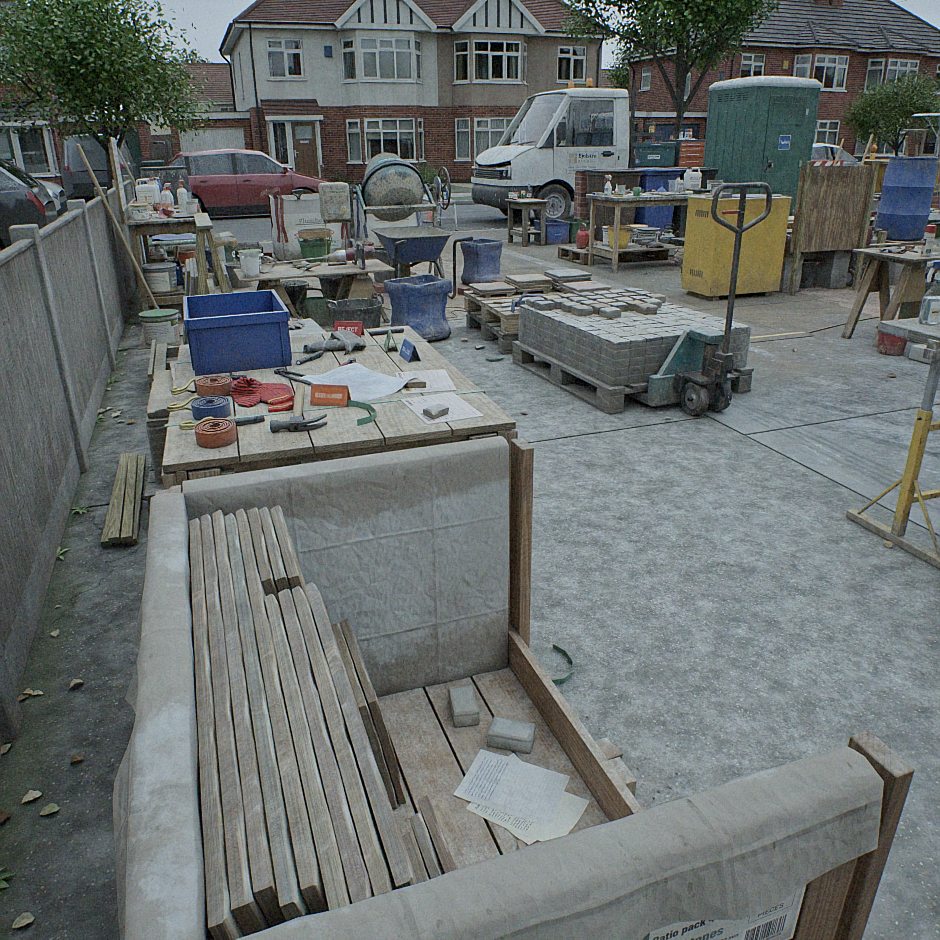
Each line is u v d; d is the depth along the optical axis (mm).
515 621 1949
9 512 2259
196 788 854
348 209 7515
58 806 1720
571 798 1574
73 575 2670
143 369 5158
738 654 2211
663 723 1954
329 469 1618
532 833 1490
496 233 12555
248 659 1074
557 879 703
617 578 2609
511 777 1629
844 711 1979
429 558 1774
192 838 756
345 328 2659
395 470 1659
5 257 2598
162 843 740
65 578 2651
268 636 1119
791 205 11580
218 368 2257
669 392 4178
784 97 10868
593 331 4293
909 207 7539
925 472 3395
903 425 3958
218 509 1557
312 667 1060
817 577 2592
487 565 1834
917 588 2516
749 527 2936
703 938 809
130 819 778
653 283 7973
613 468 3484
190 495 1528
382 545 1721
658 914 737
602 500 3177
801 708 1993
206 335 2211
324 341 2477
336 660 1067
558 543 2843
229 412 1899
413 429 1797
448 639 1877
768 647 2239
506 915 675
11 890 1517
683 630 2326
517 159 12961
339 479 1624
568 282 5956
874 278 5572
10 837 1639
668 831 749
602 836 748
